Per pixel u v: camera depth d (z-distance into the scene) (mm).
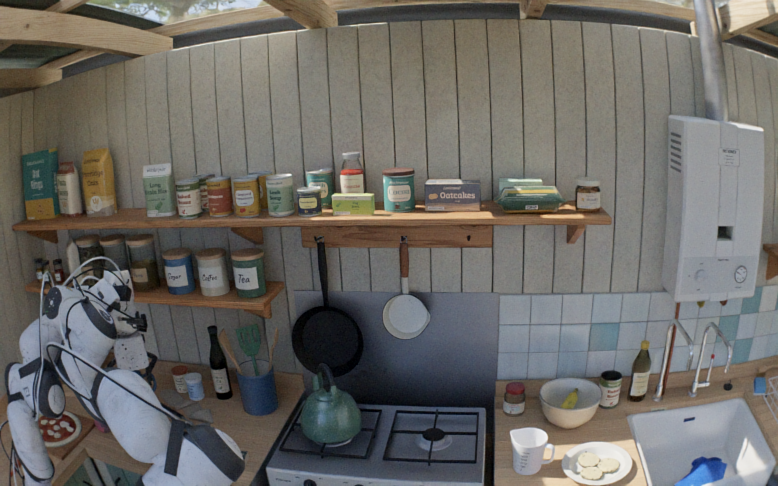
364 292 1817
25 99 1791
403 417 1699
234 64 1696
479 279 1747
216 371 1833
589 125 1572
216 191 1624
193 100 1748
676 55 1461
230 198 1655
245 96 1717
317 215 1589
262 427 1701
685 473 1526
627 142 1564
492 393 1838
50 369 996
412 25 1582
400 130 1670
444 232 1706
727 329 1637
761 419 1346
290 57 1663
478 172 1664
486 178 1665
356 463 1474
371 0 1748
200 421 1720
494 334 1783
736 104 1453
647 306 1670
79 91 1810
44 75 1932
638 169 1578
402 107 1651
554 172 1627
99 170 1735
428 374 1856
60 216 1852
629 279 1667
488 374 1822
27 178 1796
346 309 1842
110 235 1840
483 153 1647
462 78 1601
